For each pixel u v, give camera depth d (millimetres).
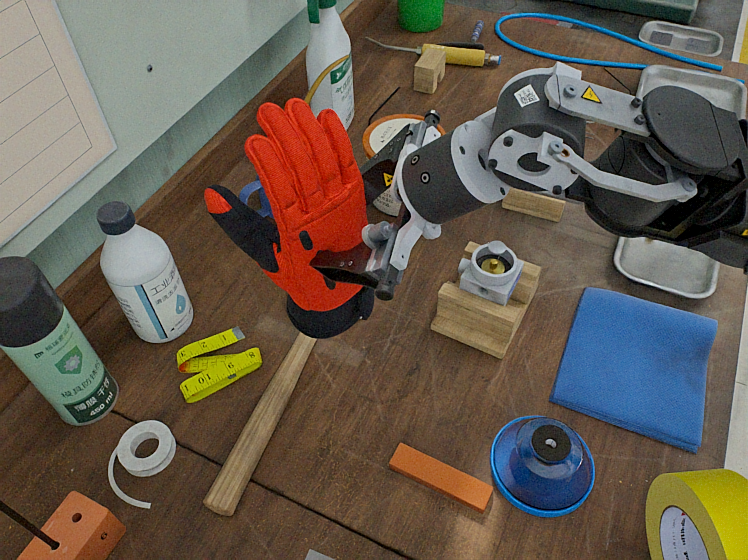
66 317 568
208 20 733
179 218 834
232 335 719
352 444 632
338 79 882
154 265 633
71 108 592
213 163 863
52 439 643
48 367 569
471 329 706
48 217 614
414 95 1026
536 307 739
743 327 1737
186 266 793
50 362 566
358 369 689
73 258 710
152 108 696
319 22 811
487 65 1080
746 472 1470
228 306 750
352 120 986
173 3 673
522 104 360
